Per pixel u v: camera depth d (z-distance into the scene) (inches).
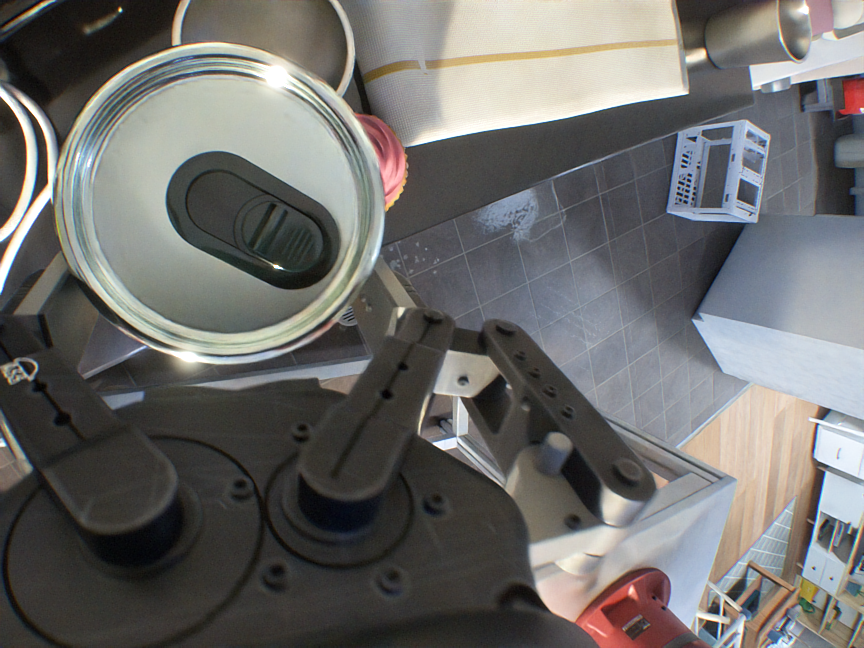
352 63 7.47
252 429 2.63
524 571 2.17
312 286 4.67
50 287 3.47
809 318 55.89
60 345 3.46
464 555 2.17
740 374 79.24
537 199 55.77
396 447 2.31
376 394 2.81
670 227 67.61
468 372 4.31
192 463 2.32
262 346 4.37
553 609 17.43
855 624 139.45
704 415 84.52
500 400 4.57
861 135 83.12
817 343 54.23
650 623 17.73
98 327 9.44
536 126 12.98
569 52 12.59
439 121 11.22
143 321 3.91
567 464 3.08
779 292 61.69
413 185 11.83
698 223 70.52
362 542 2.13
